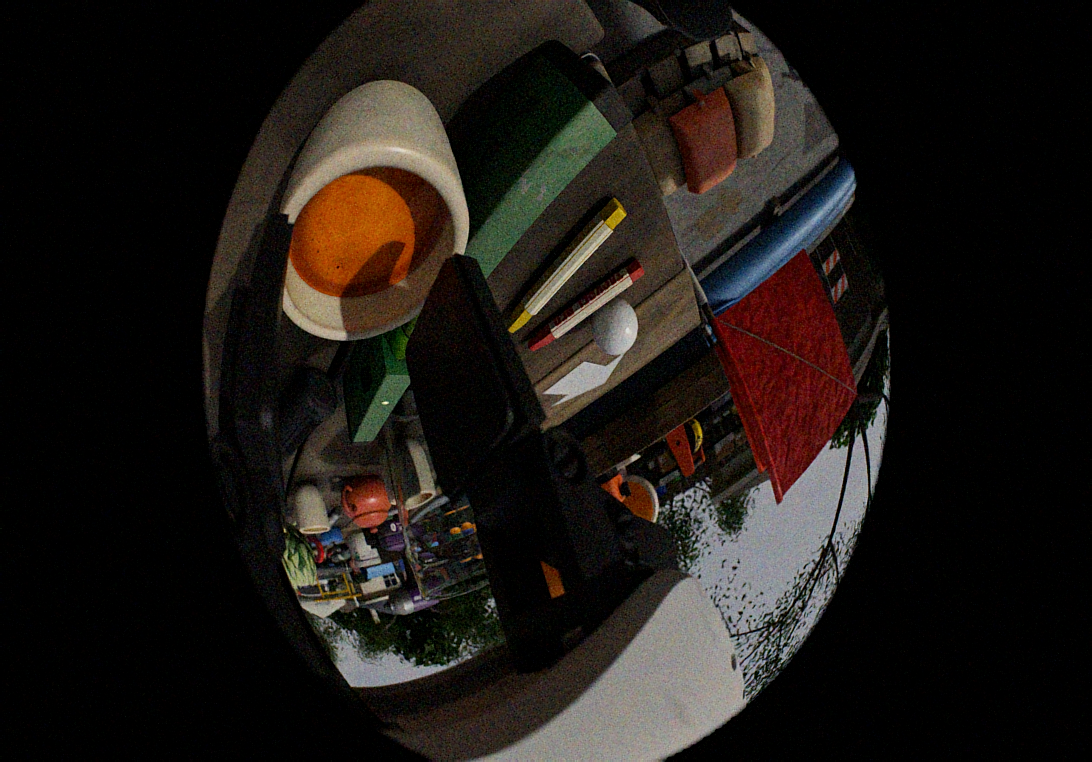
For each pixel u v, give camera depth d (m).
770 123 0.758
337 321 0.083
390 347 0.151
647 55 0.722
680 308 0.401
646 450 5.378
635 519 0.075
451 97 0.093
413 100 0.062
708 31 0.408
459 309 0.065
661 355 0.668
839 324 3.429
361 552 0.845
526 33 0.080
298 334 0.141
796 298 0.658
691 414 0.608
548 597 0.062
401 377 0.151
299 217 0.057
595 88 0.073
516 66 0.092
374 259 0.086
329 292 0.083
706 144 0.832
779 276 0.689
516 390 0.056
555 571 0.866
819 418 0.576
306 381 0.157
